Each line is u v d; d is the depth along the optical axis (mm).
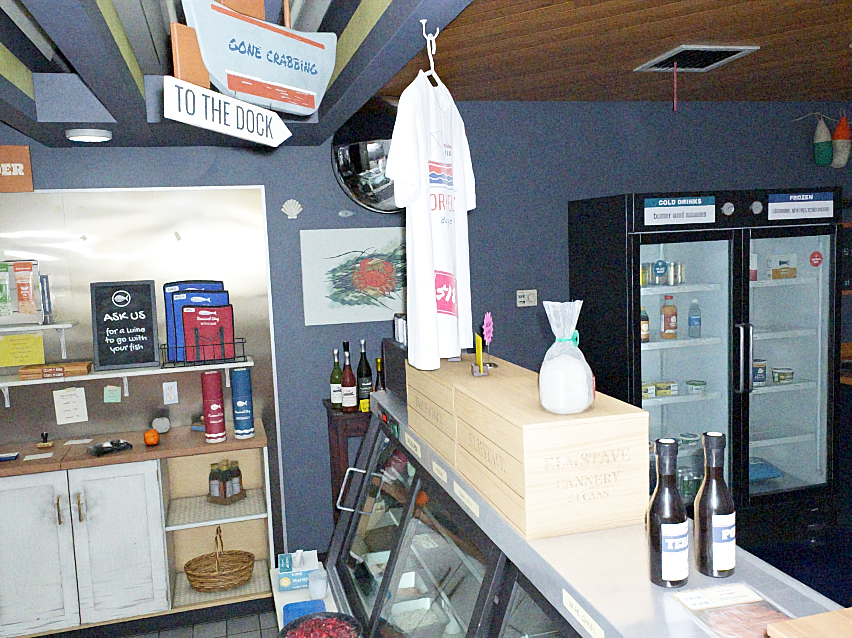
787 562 4125
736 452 4056
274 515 4157
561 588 1184
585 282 4269
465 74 3638
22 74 2789
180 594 3783
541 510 1320
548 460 1314
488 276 4359
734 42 3347
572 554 1257
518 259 4399
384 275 4159
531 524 1317
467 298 1947
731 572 1154
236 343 4015
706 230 3882
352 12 2372
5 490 3368
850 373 4556
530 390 1577
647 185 4575
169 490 3982
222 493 3862
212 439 3607
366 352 4210
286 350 4091
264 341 4053
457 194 1911
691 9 2857
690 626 1019
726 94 4458
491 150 4292
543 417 1344
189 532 4030
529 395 1529
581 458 1330
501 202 4338
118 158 3780
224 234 3947
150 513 3543
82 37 1805
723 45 3386
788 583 1130
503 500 1421
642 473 1364
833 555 4192
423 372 1927
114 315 3795
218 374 3597
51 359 3784
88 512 3468
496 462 1447
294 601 2371
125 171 3794
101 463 3440
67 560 3467
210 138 3600
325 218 4080
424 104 1671
